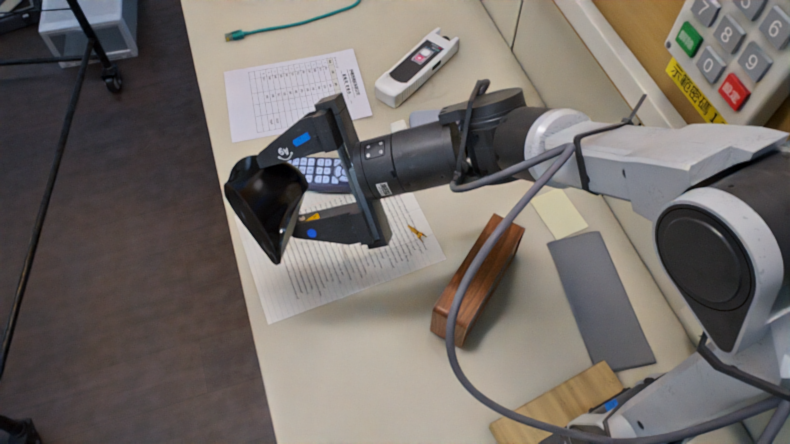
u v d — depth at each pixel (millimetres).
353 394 666
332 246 765
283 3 1017
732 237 253
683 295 300
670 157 302
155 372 1515
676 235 284
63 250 1704
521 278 740
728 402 332
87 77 2067
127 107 1991
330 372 679
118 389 1493
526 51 913
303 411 656
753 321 268
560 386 651
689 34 491
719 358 324
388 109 888
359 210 556
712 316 286
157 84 2046
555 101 868
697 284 285
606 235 771
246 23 991
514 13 916
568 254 754
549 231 775
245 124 874
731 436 638
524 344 695
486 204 798
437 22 988
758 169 278
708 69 481
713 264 269
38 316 1598
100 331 1574
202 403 1473
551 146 402
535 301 723
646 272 743
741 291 262
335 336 702
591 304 718
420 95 902
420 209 794
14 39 2174
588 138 380
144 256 1692
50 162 1872
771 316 279
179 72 2075
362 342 698
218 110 890
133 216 1763
